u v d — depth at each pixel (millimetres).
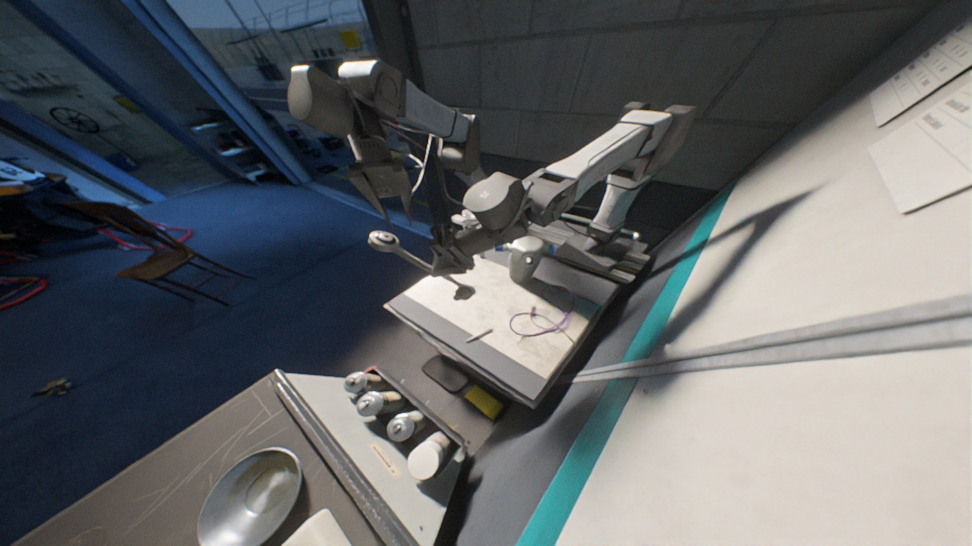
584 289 647
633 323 467
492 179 247
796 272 197
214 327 1604
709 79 533
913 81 254
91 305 1848
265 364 1380
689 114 278
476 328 583
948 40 255
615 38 564
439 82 911
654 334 345
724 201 571
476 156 511
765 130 546
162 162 4633
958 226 124
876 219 170
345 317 1584
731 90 528
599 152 288
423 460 432
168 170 4229
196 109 2849
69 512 336
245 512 319
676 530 130
